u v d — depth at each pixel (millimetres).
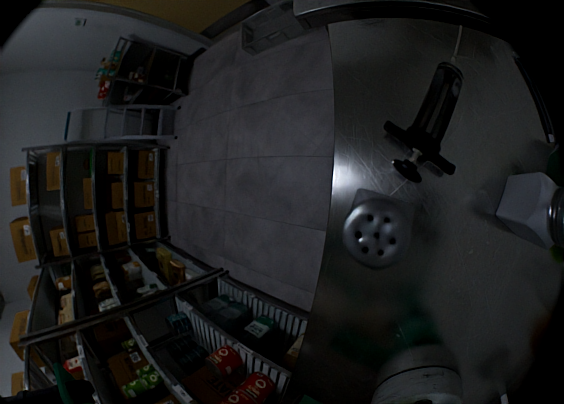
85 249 1740
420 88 101
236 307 1287
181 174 1974
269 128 1192
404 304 147
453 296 110
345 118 161
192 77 1661
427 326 128
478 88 54
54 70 757
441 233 119
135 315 1526
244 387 659
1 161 582
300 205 1153
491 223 79
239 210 1485
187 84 1733
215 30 1210
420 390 95
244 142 1347
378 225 83
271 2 758
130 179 2201
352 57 134
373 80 130
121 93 1696
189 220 1988
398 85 115
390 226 79
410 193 135
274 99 1121
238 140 1380
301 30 800
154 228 2228
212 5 827
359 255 92
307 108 996
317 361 225
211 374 858
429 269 129
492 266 78
